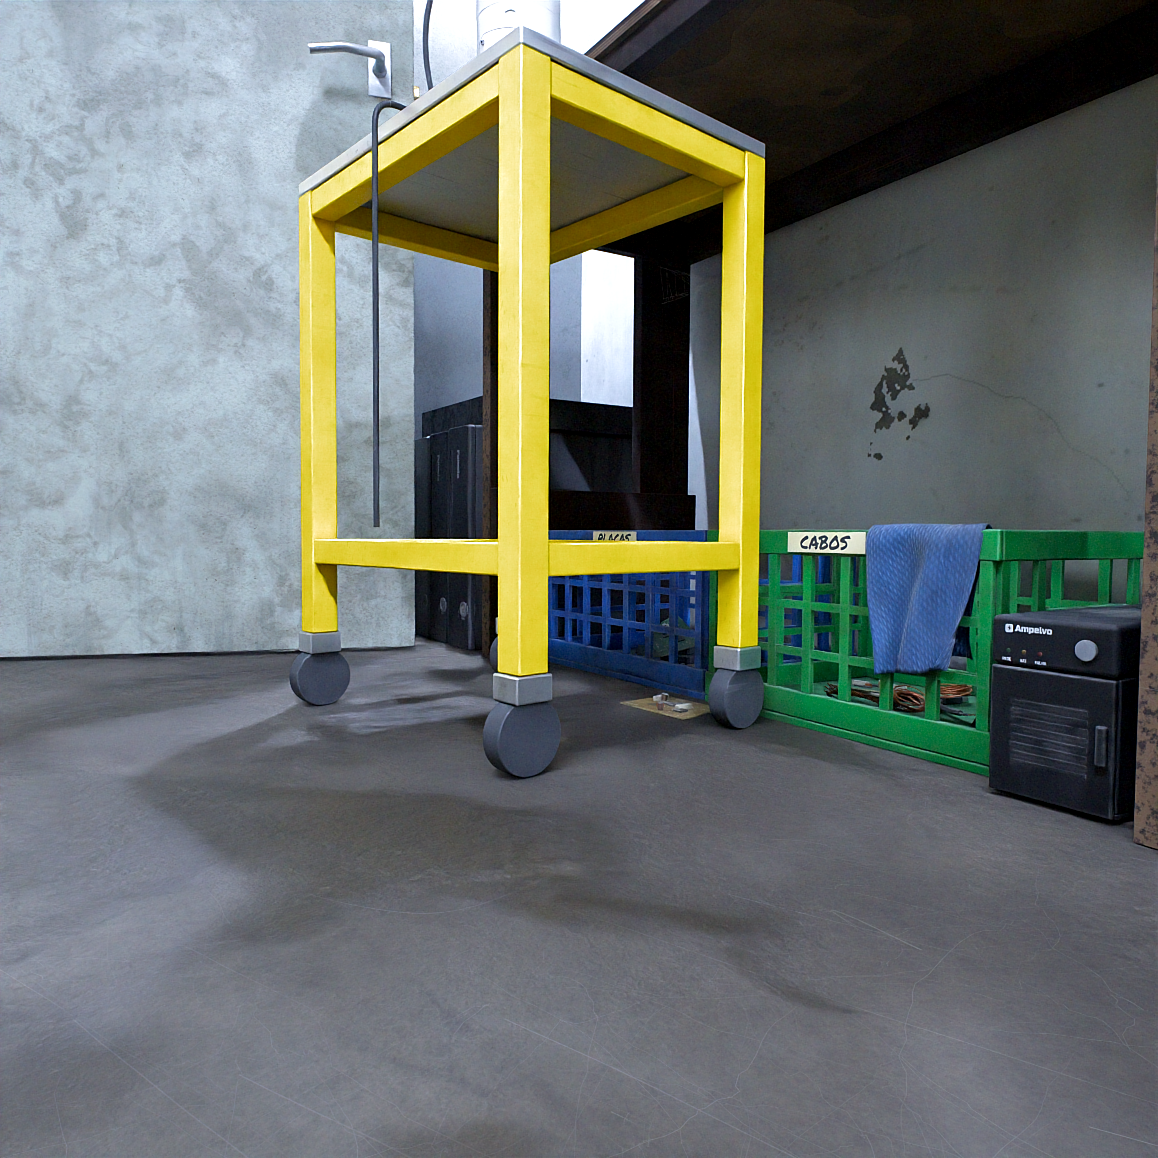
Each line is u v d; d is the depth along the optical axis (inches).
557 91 29.32
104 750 33.14
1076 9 37.92
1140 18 37.72
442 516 65.97
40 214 54.79
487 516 57.69
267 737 35.41
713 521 66.17
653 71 43.22
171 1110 12.56
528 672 29.36
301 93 58.44
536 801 27.16
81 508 56.13
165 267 56.77
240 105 57.50
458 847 23.14
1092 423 42.22
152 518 57.24
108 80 55.44
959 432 48.34
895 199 51.65
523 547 29.02
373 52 57.14
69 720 38.35
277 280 58.58
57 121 54.81
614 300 76.97
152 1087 13.07
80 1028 14.61
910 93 45.21
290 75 58.21
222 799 27.17
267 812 25.93
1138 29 37.79
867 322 53.56
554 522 58.97
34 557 55.56
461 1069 13.56
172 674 50.87
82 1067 13.55
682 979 16.35
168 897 19.87
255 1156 11.64
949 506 48.95
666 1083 13.25
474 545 31.01
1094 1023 14.95
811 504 57.72
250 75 57.58
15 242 54.51
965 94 44.85
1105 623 25.23
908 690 40.64
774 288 60.26
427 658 58.02
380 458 60.84
